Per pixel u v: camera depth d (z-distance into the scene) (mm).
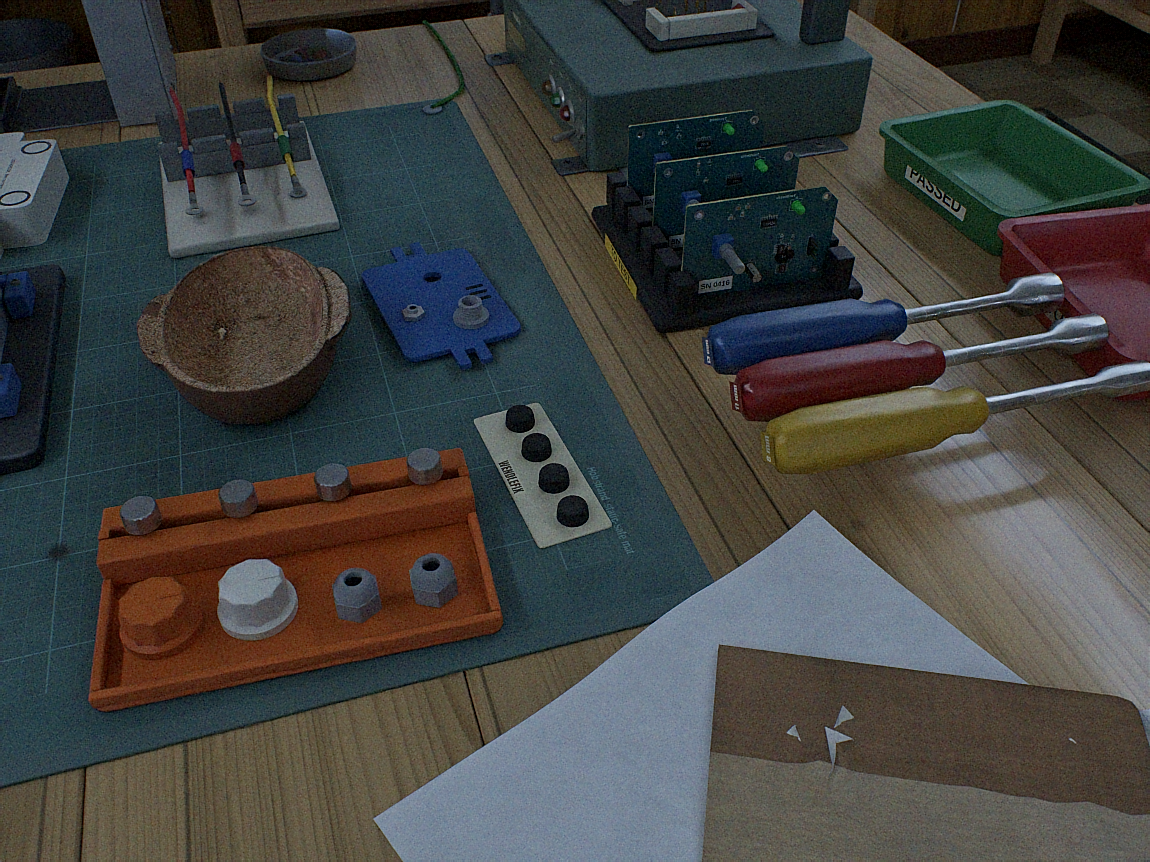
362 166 689
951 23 3014
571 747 359
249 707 372
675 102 663
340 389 509
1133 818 332
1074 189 643
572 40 713
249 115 699
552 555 425
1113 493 452
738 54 690
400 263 586
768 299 550
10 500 453
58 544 433
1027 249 543
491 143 718
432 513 426
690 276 532
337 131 730
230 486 415
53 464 471
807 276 563
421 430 485
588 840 333
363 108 764
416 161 694
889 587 407
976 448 474
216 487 458
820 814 334
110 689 367
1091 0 2913
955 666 382
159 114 680
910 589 412
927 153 681
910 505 447
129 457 474
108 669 380
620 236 601
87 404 503
